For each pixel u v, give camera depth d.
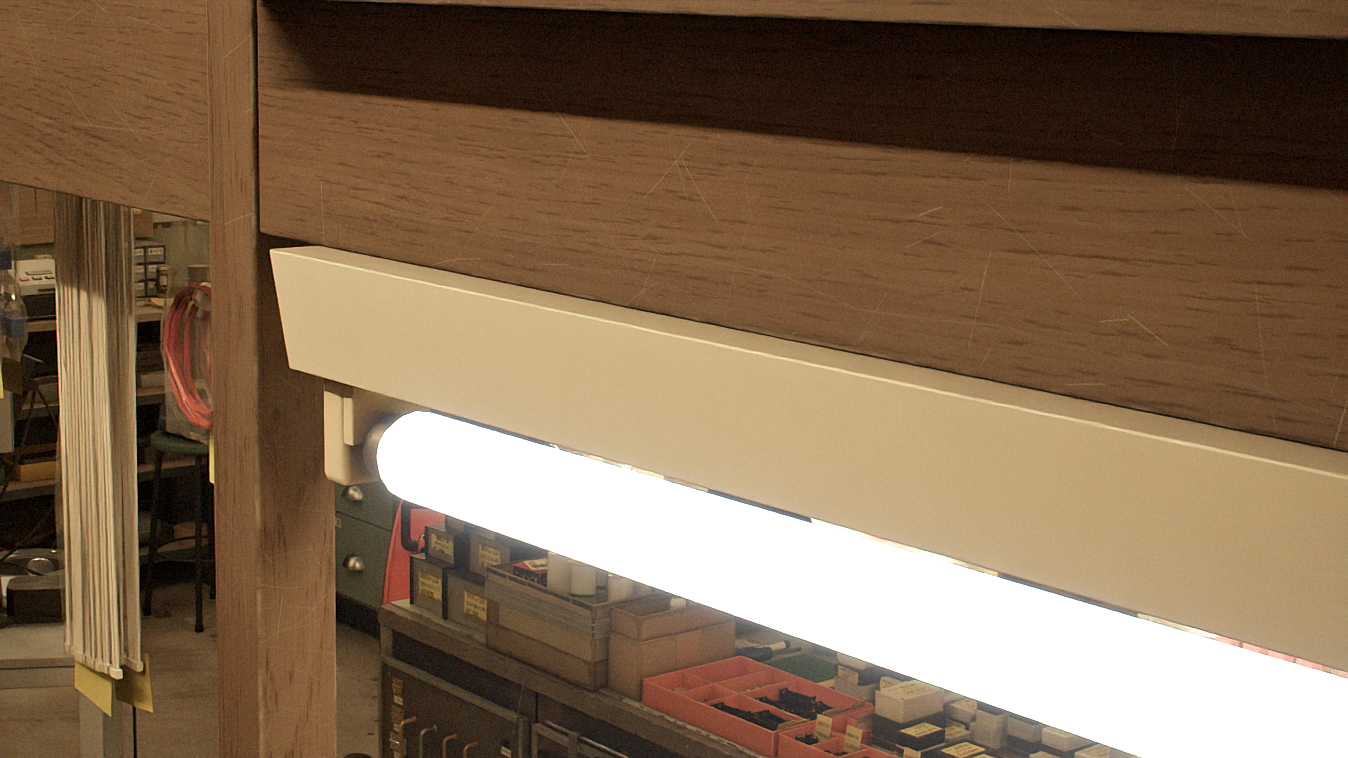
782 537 0.633
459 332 0.708
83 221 1.161
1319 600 0.470
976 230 0.554
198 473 6.175
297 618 0.872
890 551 0.611
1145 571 0.506
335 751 0.893
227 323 0.857
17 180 1.002
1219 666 0.519
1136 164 0.513
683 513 0.664
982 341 0.556
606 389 0.653
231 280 0.851
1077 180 0.527
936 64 0.559
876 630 0.596
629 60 0.654
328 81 0.786
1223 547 0.487
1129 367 0.521
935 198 0.564
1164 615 0.506
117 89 0.915
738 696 3.328
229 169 0.844
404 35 0.746
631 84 0.654
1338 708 0.493
